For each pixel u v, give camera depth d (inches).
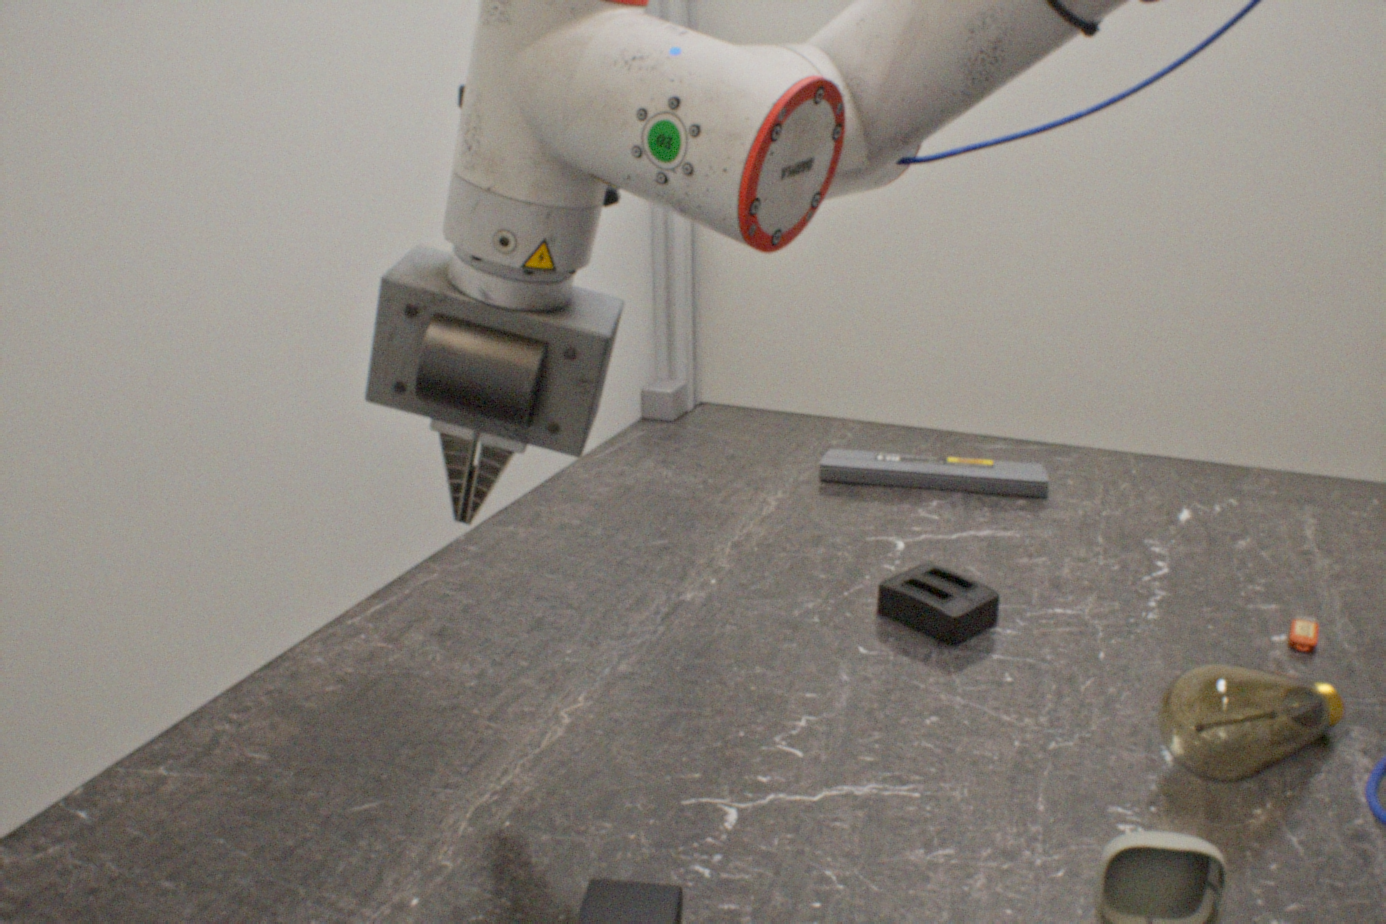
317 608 30.40
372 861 21.68
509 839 22.28
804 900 20.56
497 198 21.03
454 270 22.48
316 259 28.65
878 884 20.93
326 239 28.89
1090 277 41.61
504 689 27.59
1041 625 30.30
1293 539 35.34
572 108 19.42
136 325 23.83
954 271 43.60
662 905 19.49
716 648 29.38
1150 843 18.22
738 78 18.11
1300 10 36.14
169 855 21.85
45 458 22.22
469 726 26.08
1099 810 22.86
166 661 25.75
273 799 23.53
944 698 26.96
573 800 23.44
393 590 32.79
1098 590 32.21
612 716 26.42
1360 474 40.01
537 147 20.55
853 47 20.46
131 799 23.53
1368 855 21.36
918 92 20.26
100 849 22.01
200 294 25.33
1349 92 36.33
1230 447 41.55
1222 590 32.08
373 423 31.60
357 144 29.49
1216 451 41.80
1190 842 18.22
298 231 27.93
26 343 21.52
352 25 28.71
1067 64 39.54
